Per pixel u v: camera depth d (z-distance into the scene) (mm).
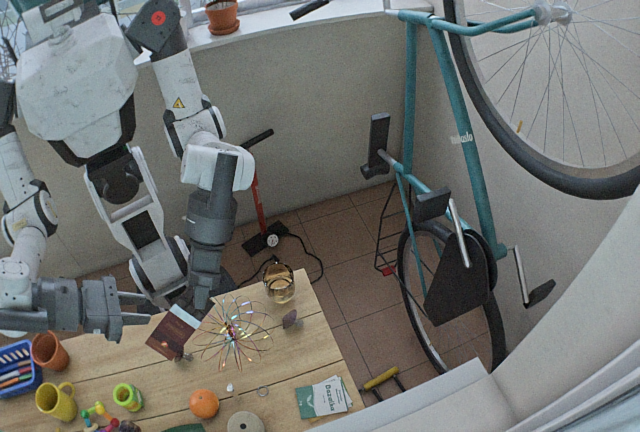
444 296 1190
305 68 1606
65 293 551
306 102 1734
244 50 1446
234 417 773
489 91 838
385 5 1107
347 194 2274
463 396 757
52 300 527
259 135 1632
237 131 1708
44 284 531
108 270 1959
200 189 684
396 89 1861
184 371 904
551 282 1037
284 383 893
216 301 1028
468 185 1660
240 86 1555
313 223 2149
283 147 1870
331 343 956
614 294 421
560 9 564
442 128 1719
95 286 617
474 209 1667
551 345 571
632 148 824
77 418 793
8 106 622
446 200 951
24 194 677
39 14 554
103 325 590
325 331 976
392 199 2248
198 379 893
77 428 776
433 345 1713
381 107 1911
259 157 1859
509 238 1482
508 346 1656
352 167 2141
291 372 910
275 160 1909
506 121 806
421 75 1738
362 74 1730
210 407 809
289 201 2150
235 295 1040
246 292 1046
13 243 664
